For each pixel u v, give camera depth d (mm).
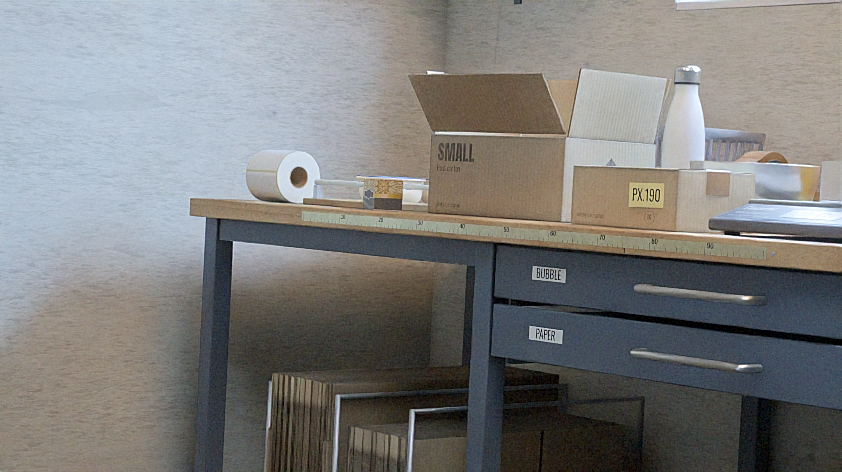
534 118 2823
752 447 3232
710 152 3168
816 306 2324
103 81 3421
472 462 2813
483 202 2921
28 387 3356
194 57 3550
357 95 3818
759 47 3312
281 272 3717
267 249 3690
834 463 3171
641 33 3532
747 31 3334
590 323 2626
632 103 2882
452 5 3954
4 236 3306
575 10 3670
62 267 3387
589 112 2819
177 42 3523
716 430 3373
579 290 2644
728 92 3365
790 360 2354
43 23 3333
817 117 3211
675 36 3466
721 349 2441
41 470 3383
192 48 3546
